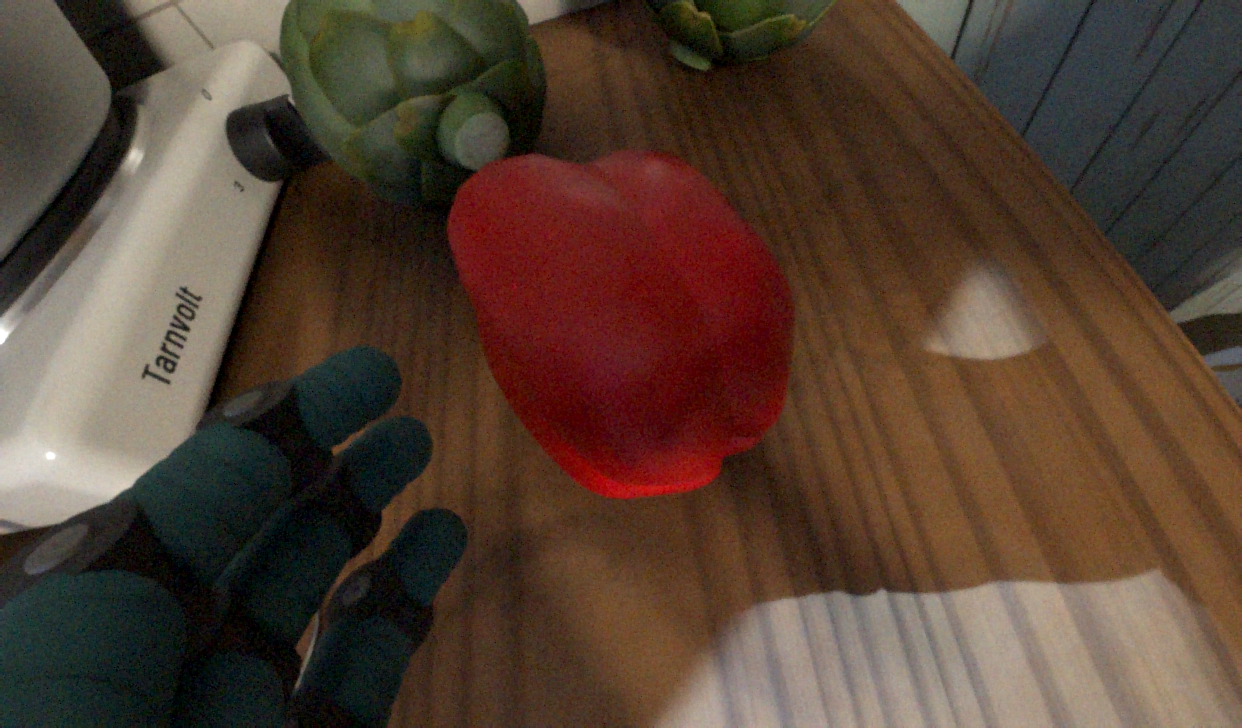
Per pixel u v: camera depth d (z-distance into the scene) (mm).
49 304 147
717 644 119
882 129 190
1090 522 114
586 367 91
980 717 101
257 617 55
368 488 75
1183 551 107
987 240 157
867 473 131
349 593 75
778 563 125
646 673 119
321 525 67
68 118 156
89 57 177
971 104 187
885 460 131
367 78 145
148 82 227
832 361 148
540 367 96
